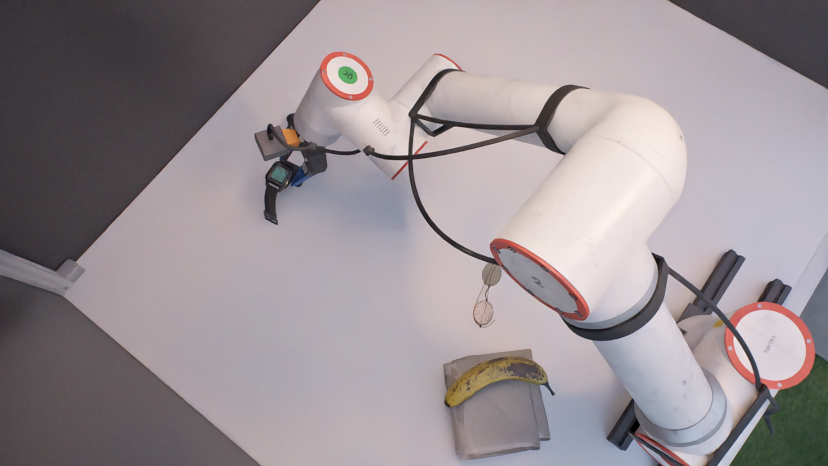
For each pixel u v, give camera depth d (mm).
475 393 1023
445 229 1142
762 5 1148
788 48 1189
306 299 1110
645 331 641
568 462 1016
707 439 763
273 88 1241
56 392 704
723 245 1119
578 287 542
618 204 555
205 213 1165
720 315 698
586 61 1241
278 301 1110
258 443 1038
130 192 1157
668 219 1137
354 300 1107
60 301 1078
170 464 750
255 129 1215
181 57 1059
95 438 665
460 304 1099
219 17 1079
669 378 695
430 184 1170
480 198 1159
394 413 1047
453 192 1164
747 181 1155
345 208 1160
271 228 1152
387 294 1108
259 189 1176
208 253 1141
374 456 1027
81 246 1132
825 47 1136
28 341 789
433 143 1195
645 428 800
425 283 1113
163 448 782
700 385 737
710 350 849
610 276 562
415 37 1268
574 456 1018
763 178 1156
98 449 646
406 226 1146
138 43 963
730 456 801
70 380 769
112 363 961
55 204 1017
